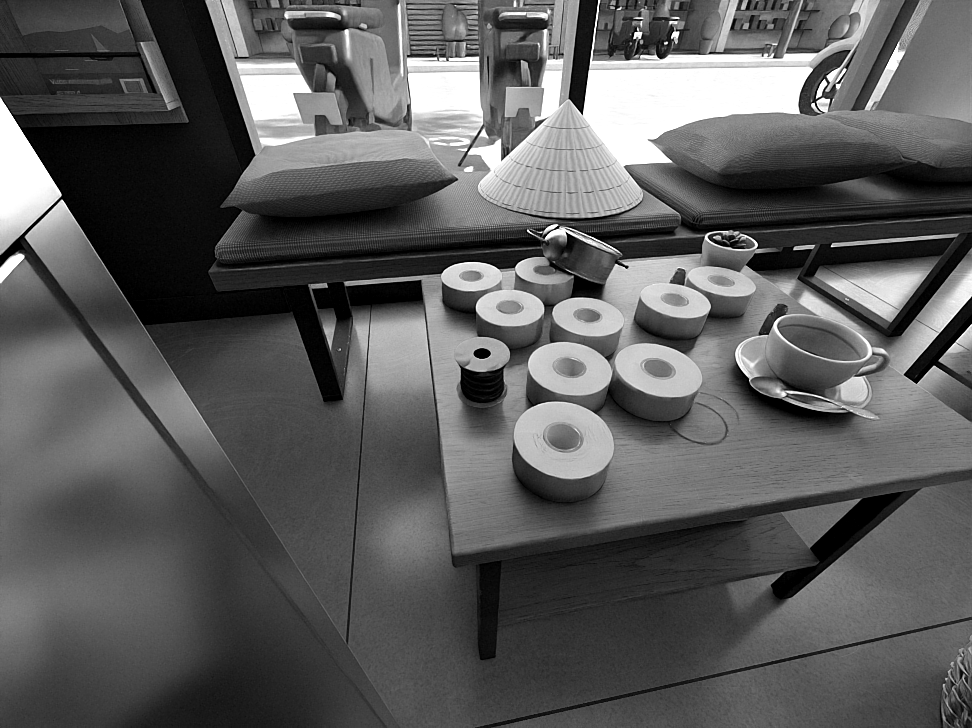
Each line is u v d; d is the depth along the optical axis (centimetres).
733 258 67.2
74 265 9.6
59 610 6.7
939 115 132.4
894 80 123.1
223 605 12.6
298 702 16.8
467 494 39.6
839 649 65.8
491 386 47.5
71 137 101.8
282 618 17.8
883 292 151.9
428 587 73.0
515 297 60.3
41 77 93.2
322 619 24.8
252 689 12.9
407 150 85.5
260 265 80.7
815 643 66.5
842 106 132.3
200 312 135.4
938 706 60.4
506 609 57.0
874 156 87.9
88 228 115.1
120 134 103.0
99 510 8.3
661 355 49.8
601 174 89.1
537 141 91.2
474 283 63.4
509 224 85.5
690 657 65.0
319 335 95.2
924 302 122.9
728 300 61.0
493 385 47.6
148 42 90.2
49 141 101.6
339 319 134.3
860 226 97.7
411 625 68.4
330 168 75.0
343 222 84.9
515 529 36.9
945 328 94.6
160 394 12.1
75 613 7.0
